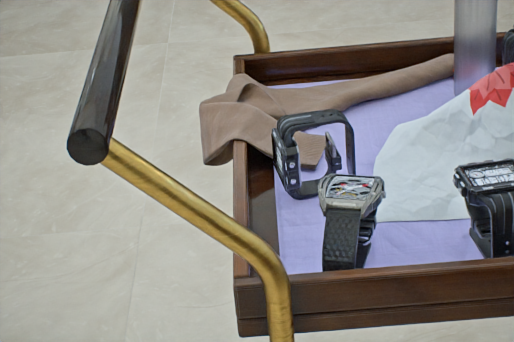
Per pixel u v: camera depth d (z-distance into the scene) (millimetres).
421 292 706
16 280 2063
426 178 837
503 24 3019
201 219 656
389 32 3040
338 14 3205
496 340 1775
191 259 2075
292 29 3127
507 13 3092
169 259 2082
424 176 839
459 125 838
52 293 2012
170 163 2441
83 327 1908
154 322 1902
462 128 836
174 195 648
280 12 3264
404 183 838
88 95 665
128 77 2913
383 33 3037
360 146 921
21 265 2109
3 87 2927
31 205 2322
